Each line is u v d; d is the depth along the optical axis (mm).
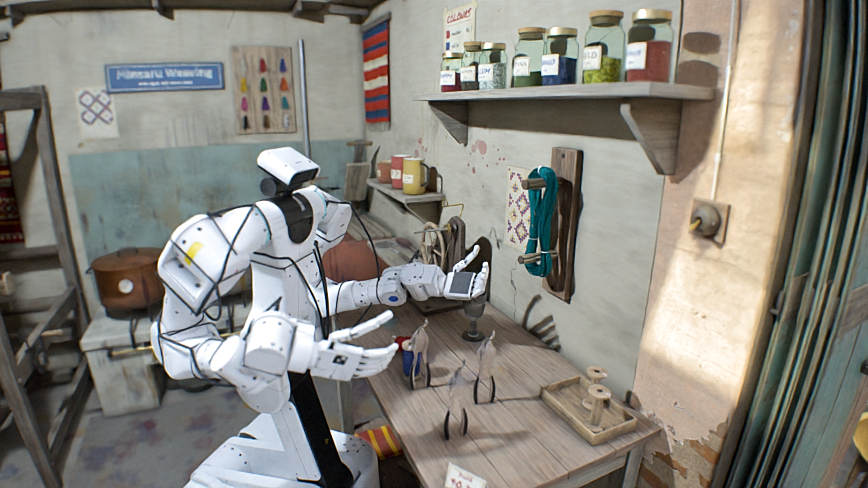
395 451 1700
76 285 2269
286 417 1203
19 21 1935
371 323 842
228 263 864
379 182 2203
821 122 666
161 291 2203
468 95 1257
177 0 2132
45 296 2312
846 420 966
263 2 2307
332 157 2835
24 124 2075
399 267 1343
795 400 795
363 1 2366
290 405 1185
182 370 923
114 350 2045
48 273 2295
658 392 1000
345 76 2749
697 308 888
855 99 633
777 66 689
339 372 870
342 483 1292
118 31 2170
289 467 1430
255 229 940
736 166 783
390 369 1223
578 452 916
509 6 1338
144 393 2155
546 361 1262
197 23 2329
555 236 1238
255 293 1115
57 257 2299
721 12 763
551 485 852
